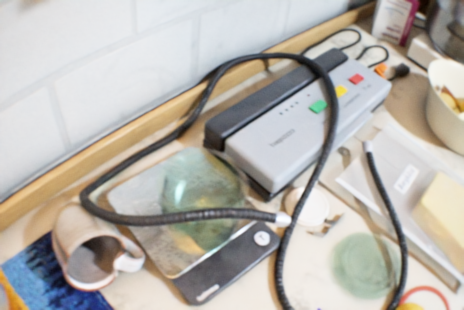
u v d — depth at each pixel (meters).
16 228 0.521
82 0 0.433
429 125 0.736
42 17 0.404
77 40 0.468
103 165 0.611
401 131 0.681
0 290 0.384
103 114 0.592
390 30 0.917
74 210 0.461
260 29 0.756
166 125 0.672
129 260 0.469
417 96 0.802
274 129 0.603
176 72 0.659
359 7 0.973
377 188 0.580
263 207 0.584
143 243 0.508
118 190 0.558
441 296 0.496
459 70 0.752
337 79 0.702
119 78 0.570
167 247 0.507
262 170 0.553
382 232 0.569
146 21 0.537
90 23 0.466
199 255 0.504
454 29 0.737
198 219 0.416
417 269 0.529
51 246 0.510
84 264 0.491
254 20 0.722
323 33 0.886
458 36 0.706
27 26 0.394
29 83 0.450
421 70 0.877
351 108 0.652
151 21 0.544
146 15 0.529
